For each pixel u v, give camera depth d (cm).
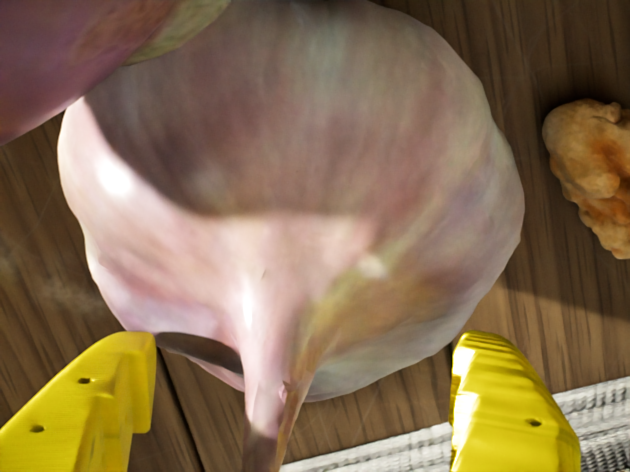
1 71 11.5
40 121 12.9
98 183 16.4
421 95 16.0
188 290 16.5
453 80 16.4
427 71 16.2
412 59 16.2
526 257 21.6
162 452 23.3
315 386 17.4
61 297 21.1
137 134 16.1
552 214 21.1
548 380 23.2
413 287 16.4
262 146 15.5
